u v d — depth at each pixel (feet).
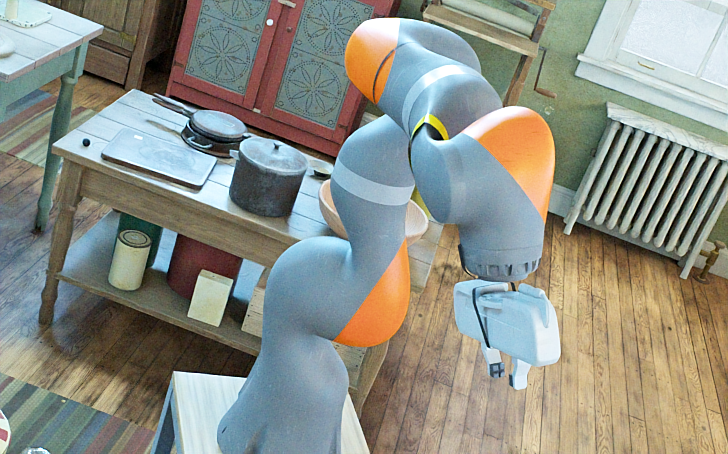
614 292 15.294
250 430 5.957
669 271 16.670
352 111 15.743
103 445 9.069
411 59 4.749
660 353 14.036
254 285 10.975
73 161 9.362
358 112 16.165
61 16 10.751
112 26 15.652
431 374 11.771
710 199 15.988
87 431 9.159
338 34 15.323
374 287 5.501
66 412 9.288
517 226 4.000
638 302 15.253
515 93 14.680
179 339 10.826
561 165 16.978
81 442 9.015
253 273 11.185
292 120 15.988
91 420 9.300
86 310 10.755
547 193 4.045
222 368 10.622
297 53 15.562
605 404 12.406
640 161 15.964
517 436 11.232
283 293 5.614
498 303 4.131
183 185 9.418
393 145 5.263
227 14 15.526
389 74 4.792
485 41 16.400
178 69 16.007
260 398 5.922
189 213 9.531
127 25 15.589
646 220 16.741
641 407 12.613
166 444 6.780
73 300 10.836
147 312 10.000
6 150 13.181
